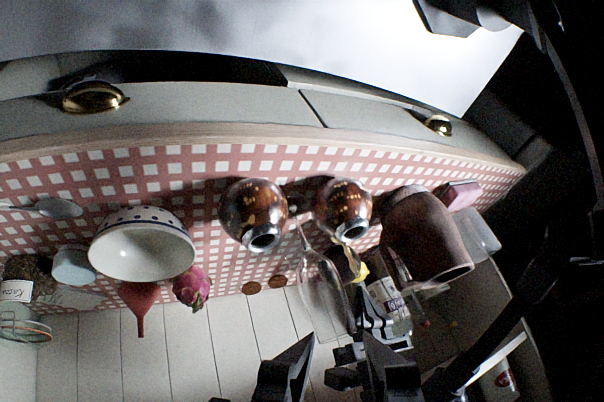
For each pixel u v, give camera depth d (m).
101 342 0.568
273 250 0.530
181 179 0.311
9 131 0.246
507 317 0.188
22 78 0.476
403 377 0.117
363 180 0.391
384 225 0.453
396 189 0.432
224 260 0.520
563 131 1.234
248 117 0.325
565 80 0.140
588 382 0.478
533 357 0.457
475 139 0.504
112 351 0.562
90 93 0.272
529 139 0.479
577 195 1.202
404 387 0.116
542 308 0.932
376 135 0.343
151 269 0.384
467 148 0.449
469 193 0.432
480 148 0.477
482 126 0.606
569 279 1.145
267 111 0.344
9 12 0.171
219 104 0.334
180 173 0.302
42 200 0.266
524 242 1.159
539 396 0.418
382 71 0.359
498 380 0.468
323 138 0.306
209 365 0.590
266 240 0.339
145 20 0.241
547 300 0.974
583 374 0.548
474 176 0.449
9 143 0.219
